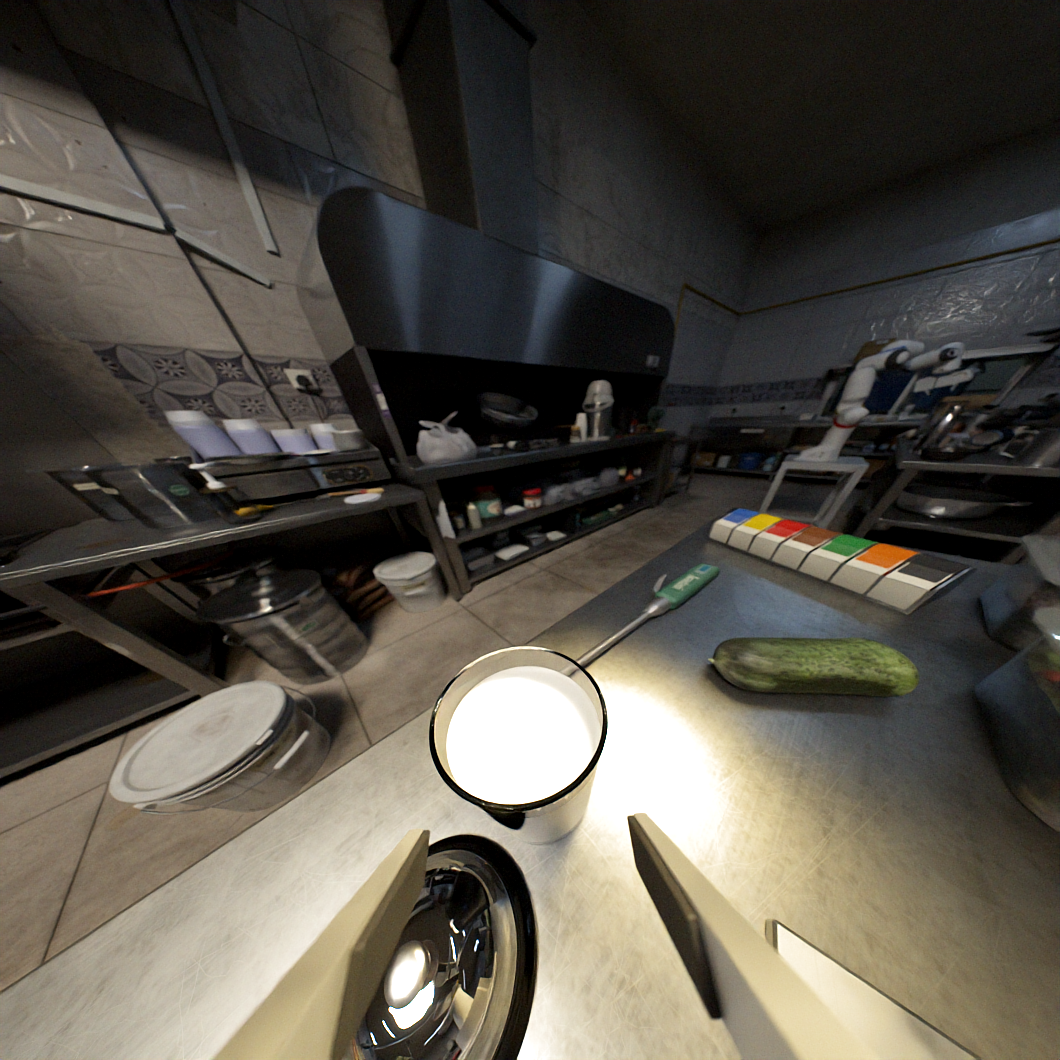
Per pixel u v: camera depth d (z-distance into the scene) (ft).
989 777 0.585
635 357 6.272
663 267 7.554
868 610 1.065
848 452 9.976
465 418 5.615
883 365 4.857
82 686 3.411
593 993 0.387
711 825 0.537
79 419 2.951
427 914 0.381
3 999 0.403
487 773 0.345
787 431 10.728
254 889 0.489
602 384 5.552
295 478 3.427
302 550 4.781
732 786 0.591
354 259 2.842
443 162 3.467
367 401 3.729
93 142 2.426
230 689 2.523
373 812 0.579
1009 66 5.261
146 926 0.458
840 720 0.703
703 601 1.161
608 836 0.530
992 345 8.168
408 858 0.198
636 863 0.219
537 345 4.577
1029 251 7.234
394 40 3.154
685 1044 0.353
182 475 2.773
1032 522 4.220
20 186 2.300
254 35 2.732
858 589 1.136
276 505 3.256
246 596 3.071
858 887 0.461
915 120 6.196
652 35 4.574
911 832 0.516
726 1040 0.354
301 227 3.408
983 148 6.989
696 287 8.840
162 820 2.417
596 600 1.201
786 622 1.027
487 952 0.362
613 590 1.263
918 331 8.860
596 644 0.972
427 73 3.091
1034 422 7.320
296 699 3.438
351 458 3.713
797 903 0.449
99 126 2.415
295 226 3.376
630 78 5.062
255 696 2.474
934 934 0.417
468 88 2.971
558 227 5.346
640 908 0.451
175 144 2.714
